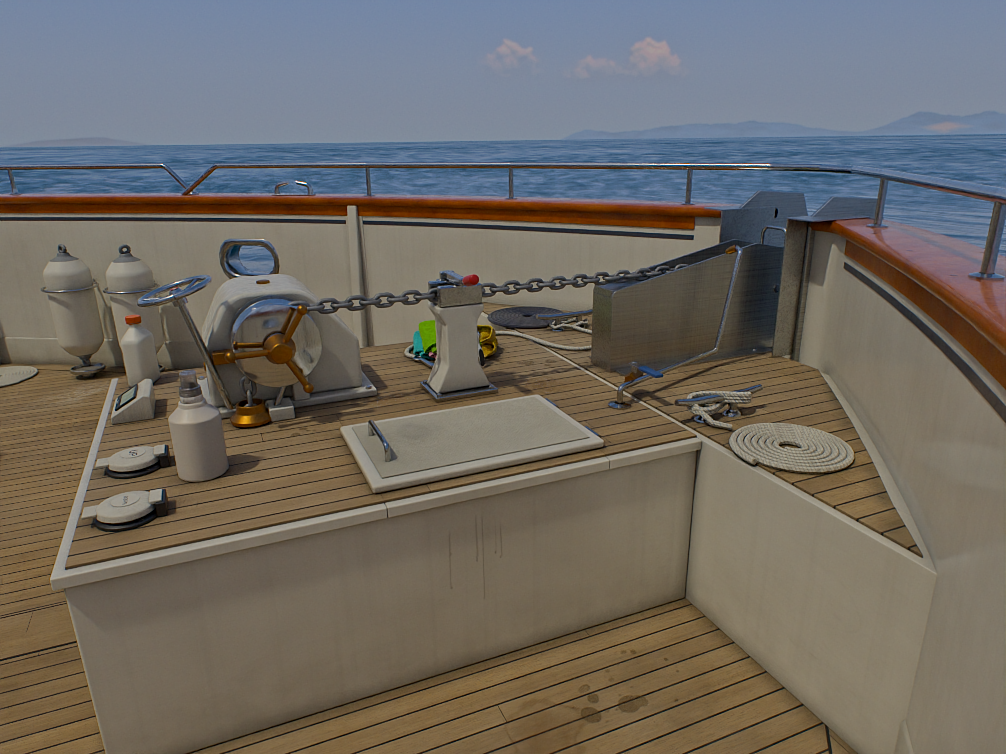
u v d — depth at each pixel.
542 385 1.990
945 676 1.032
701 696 1.469
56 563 1.182
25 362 3.781
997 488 0.903
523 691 1.489
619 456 1.553
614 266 2.732
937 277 1.214
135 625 1.231
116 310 3.321
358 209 3.152
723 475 1.577
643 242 2.646
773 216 2.420
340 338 1.865
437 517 1.415
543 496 1.507
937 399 1.203
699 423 1.711
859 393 1.747
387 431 1.627
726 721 1.406
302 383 1.691
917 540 1.215
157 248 3.473
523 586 1.557
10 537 2.103
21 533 2.124
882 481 1.424
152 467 1.497
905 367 1.409
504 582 1.533
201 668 1.305
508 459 1.488
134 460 1.478
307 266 3.327
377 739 1.374
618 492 1.589
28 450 2.704
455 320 1.847
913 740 1.159
